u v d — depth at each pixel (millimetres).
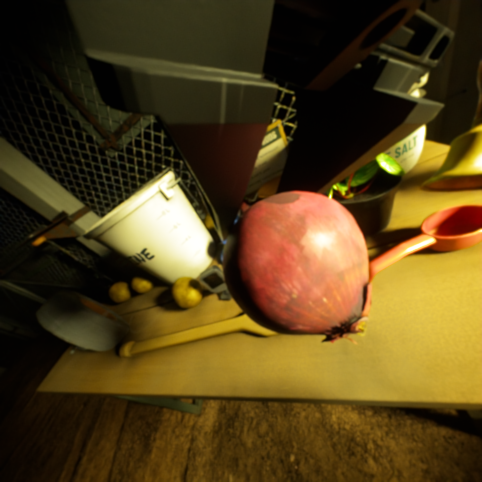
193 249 461
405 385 170
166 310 459
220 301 381
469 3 453
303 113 89
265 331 264
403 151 325
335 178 84
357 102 69
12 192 961
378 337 206
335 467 564
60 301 364
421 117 64
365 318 61
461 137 189
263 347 265
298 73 52
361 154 72
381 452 541
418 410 561
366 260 66
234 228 77
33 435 1363
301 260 57
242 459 685
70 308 357
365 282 63
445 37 76
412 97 66
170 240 412
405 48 73
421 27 70
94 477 915
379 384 179
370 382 183
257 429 725
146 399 682
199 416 868
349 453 569
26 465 1194
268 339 270
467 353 165
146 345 373
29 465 1181
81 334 354
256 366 251
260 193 529
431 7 509
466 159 180
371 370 189
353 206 268
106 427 1088
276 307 62
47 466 1105
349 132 74
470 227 235
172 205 405
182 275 473
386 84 66
